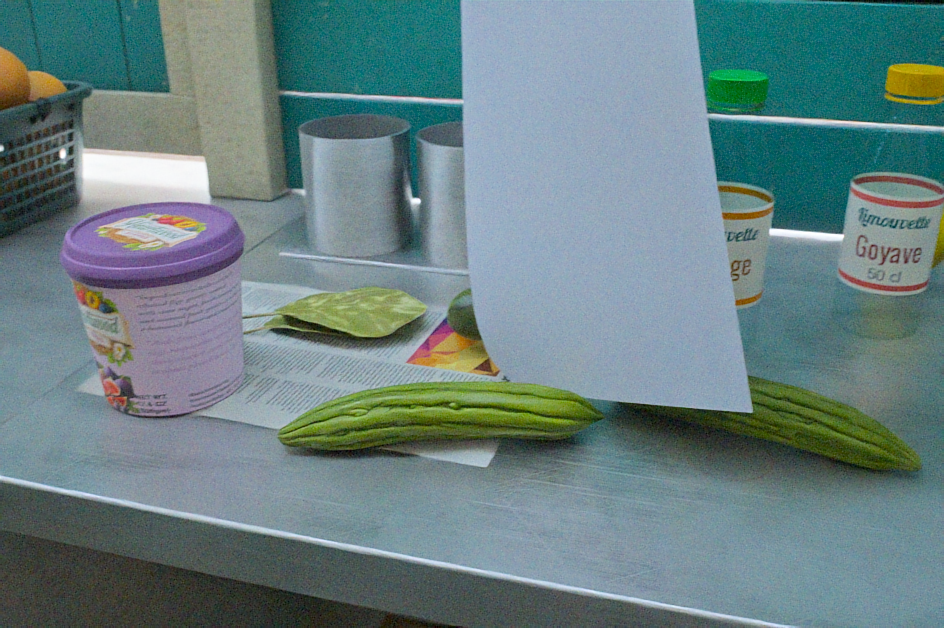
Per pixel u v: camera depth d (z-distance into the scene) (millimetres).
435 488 531
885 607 439
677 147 473
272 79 992
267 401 622
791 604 442
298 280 816
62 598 783
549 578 461
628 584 456
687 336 499
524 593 463
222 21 952
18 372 663
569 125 529
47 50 1101
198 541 514
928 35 806
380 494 526
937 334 707
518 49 565
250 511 513
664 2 461
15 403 623
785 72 852
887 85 651
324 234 858
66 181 994
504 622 474
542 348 589
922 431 581
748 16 842
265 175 1010
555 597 458
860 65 831
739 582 456
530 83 556
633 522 501
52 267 850
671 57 464
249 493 528
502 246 601
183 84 1051
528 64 556
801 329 718
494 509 513
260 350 691
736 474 541
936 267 832
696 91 458
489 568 468
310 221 868
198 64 980
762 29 843
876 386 634
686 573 463
